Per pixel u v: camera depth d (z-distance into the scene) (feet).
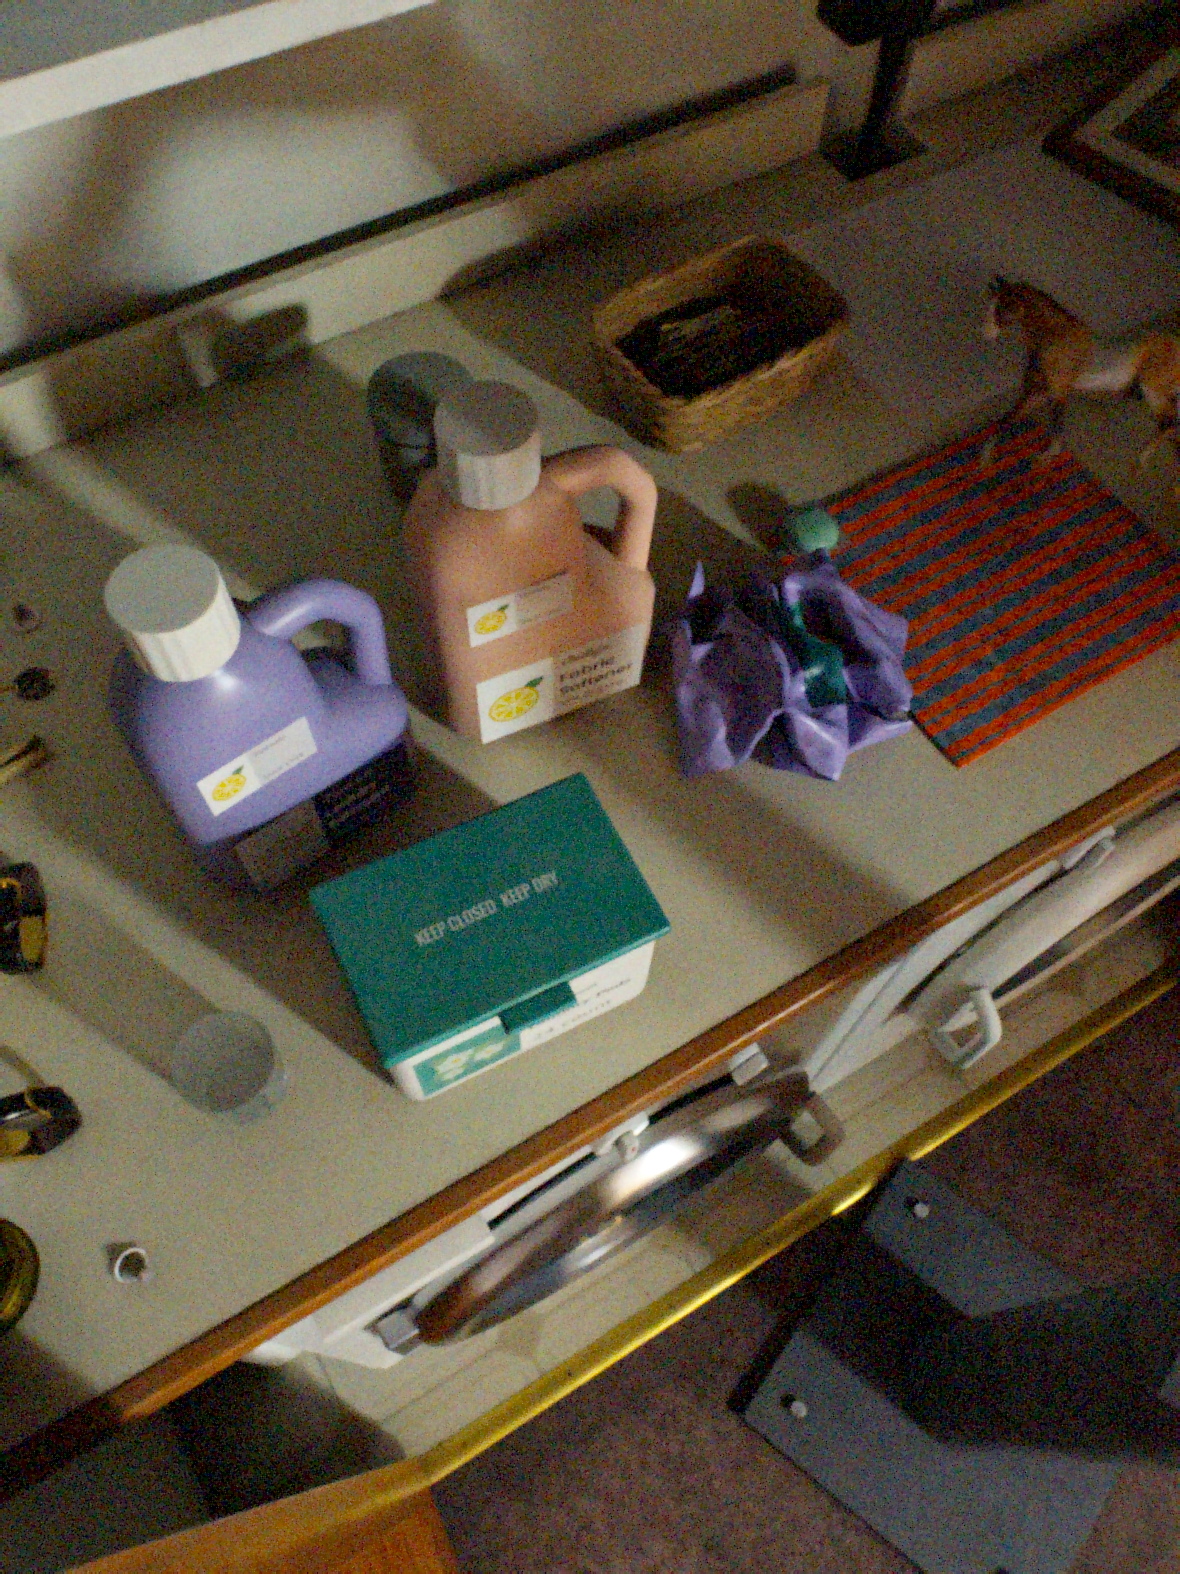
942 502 3.199
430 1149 2.405
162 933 2.600
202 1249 2.308
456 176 3.428
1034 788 2.819
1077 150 3.821
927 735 2.879
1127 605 3.055
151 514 3.130
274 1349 4.469
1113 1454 3.265
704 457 3.268
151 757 2.119
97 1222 2.325
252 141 3.027
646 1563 4.591
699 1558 4.603
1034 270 3.644
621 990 2.441
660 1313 4.986
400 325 3.472
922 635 2.996
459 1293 3.238
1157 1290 2.968
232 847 2.430
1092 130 3.851
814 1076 4.741
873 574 3.080
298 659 2.211
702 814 2.766
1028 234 3.719
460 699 2.676
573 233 3.609
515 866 2.279
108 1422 2.170
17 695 2.855
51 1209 2.334
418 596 2.442
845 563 3.096
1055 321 3.177
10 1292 2.171
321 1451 4.734
